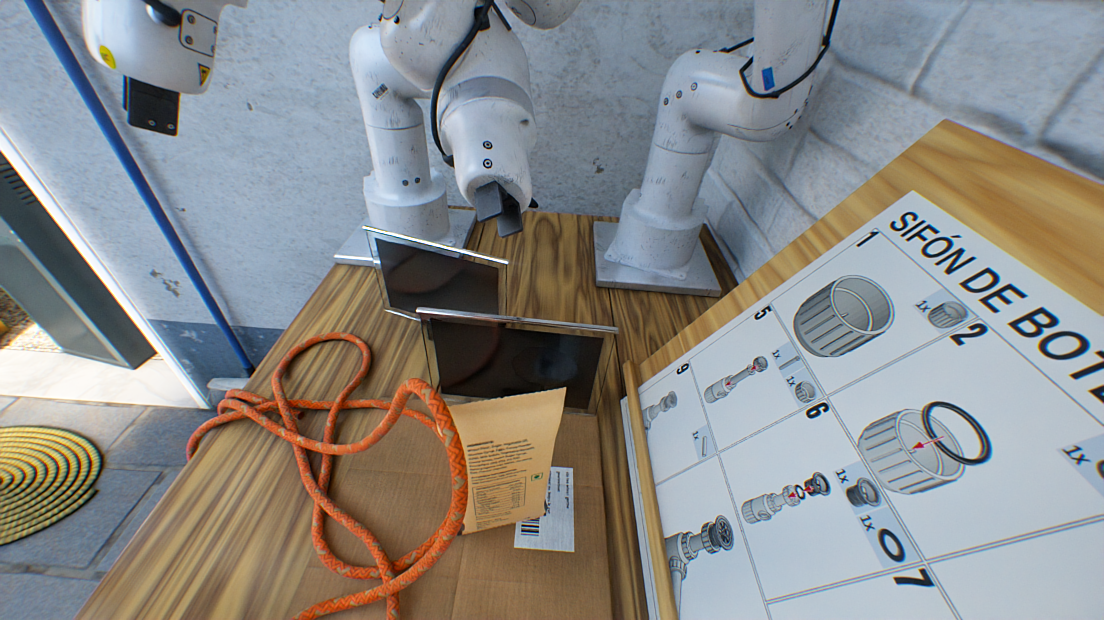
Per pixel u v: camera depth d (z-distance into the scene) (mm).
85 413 1400
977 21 319
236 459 395
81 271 1328
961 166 280
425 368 493
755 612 259
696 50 505
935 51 356
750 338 360
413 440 416
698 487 335
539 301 600
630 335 556
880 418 252
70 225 975
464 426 244
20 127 829
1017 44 290
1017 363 212
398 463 396
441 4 274
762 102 426
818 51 402
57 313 1400
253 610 308
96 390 1470
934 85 352
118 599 309
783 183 561
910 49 379
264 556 335
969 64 323
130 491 1215
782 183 566
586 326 356
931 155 301
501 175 294
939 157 295
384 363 496
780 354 329
